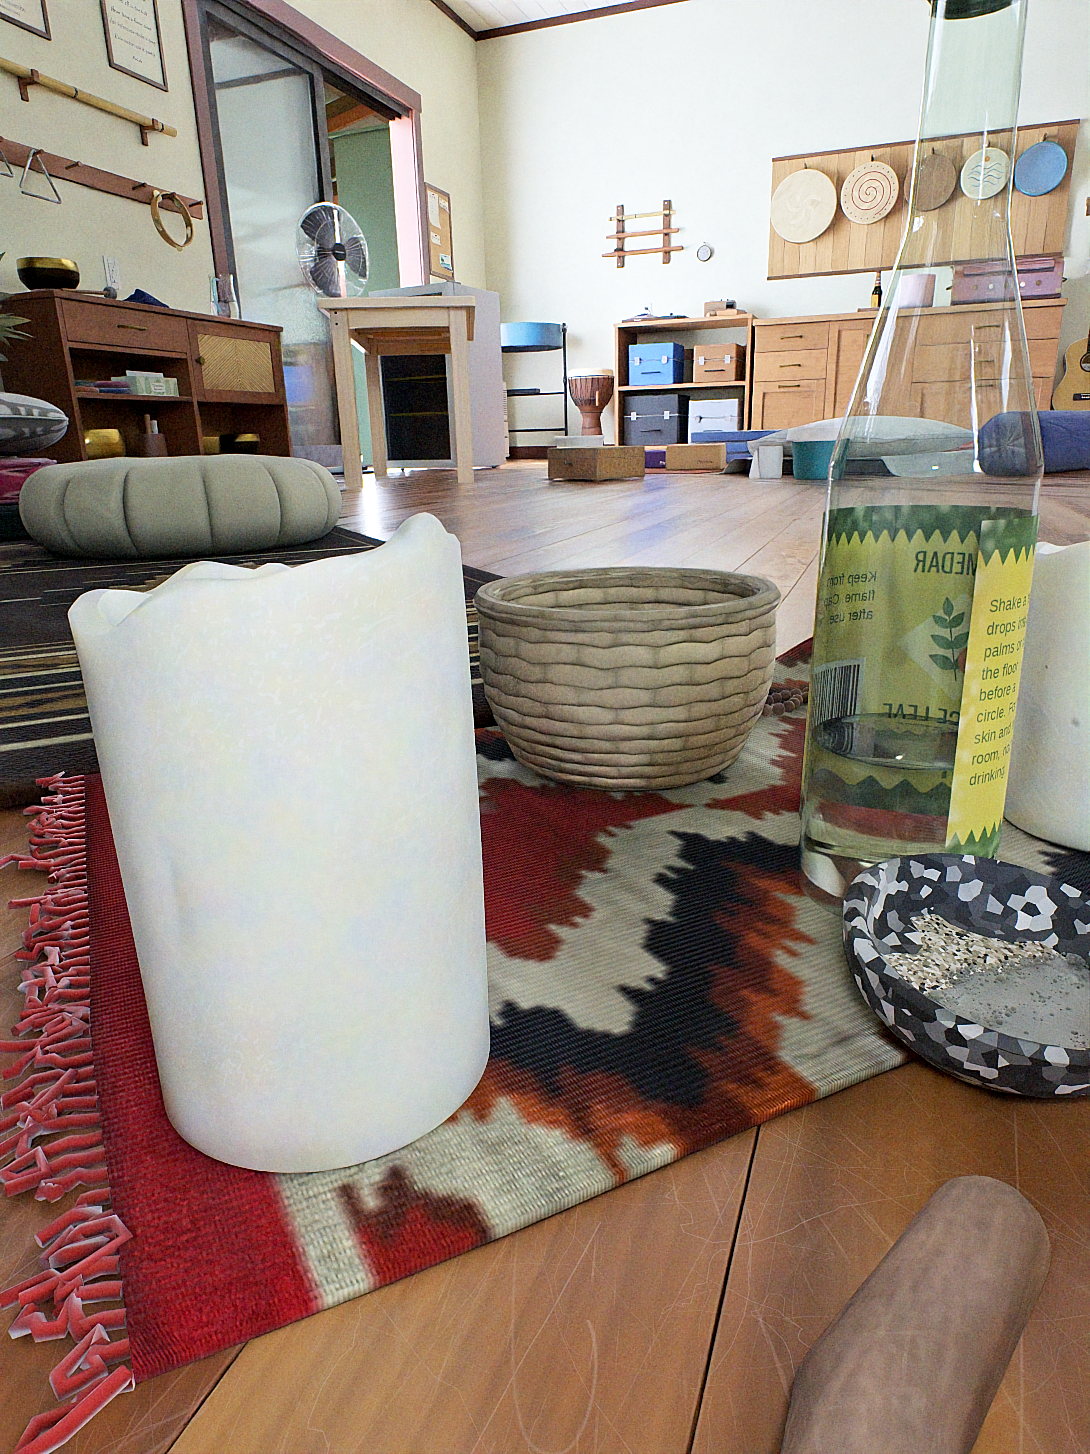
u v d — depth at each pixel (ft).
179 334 11.460
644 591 1.513
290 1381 0.491
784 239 19.171
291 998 0.564
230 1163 0.613
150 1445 0.461
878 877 0.774
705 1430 0.461
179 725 0.512
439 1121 0.642
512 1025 0.764
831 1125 0.661
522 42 19.935
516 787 1.285
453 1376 0.491
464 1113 0.666
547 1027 0.760
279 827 0.530
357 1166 0.620
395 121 18.188
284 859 0.537
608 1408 0.473
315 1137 0.597
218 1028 0.575
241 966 0.556
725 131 19.088
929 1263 0.451
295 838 0.534
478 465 15.434
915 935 0.777
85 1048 0.759
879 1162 0.626
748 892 0.974
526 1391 0.482
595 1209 0.595
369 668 0.525
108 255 11.625
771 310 19.783
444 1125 0.655
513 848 1.093
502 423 15.900
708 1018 0.766
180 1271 0.544
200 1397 0.484
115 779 0.554
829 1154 0.634
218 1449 0.459
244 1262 0.549
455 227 20.122
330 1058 0.581
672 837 1.112
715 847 1.082
